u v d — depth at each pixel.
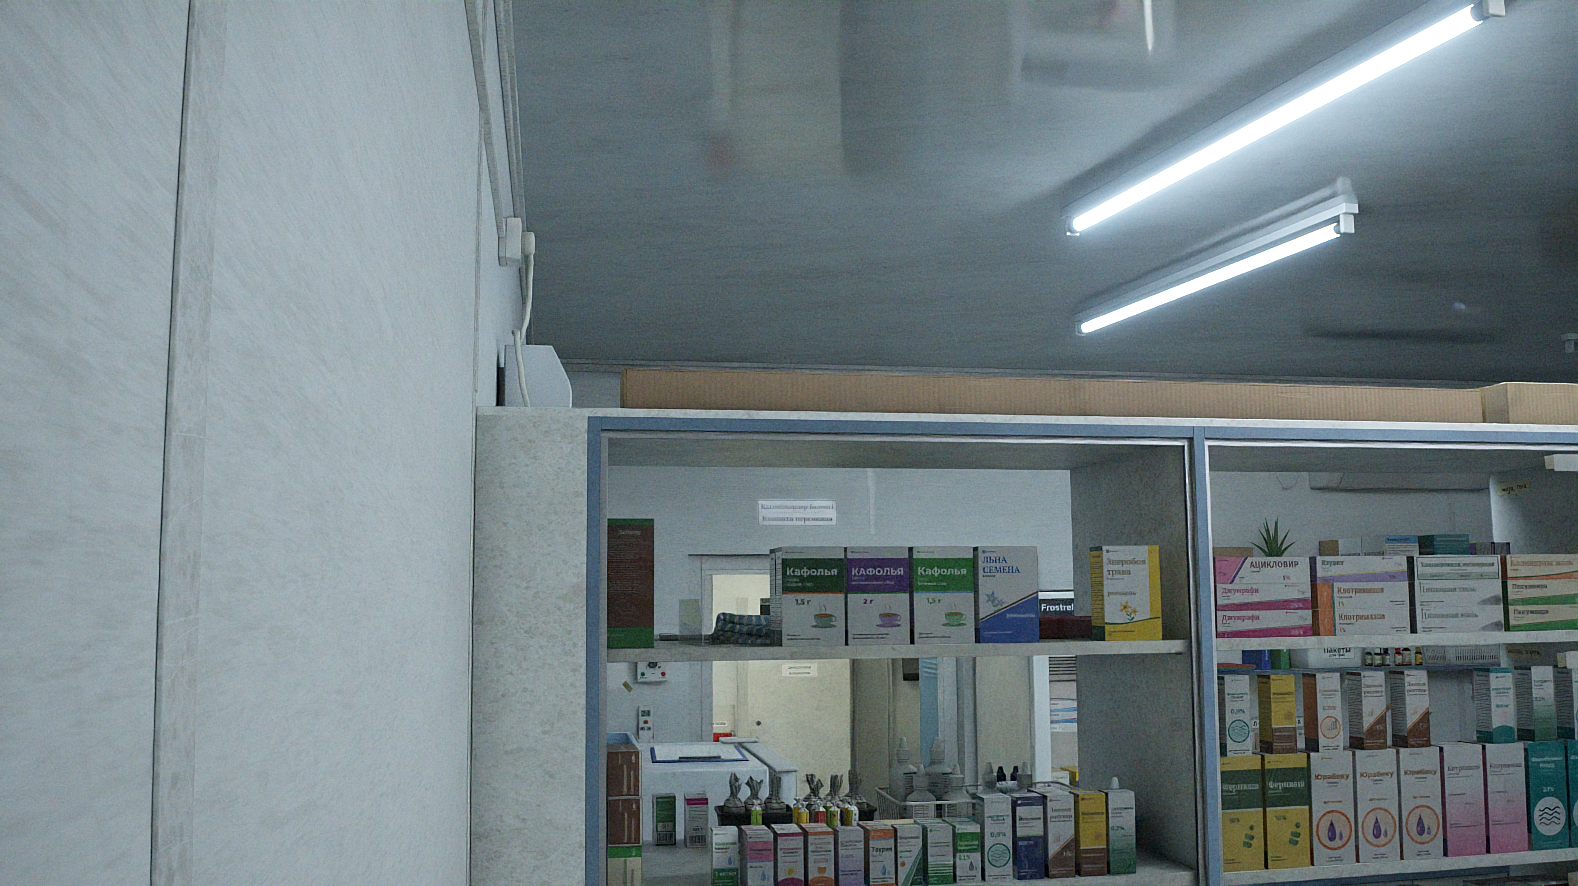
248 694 0.414
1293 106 2.243
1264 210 3.017
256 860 0.425
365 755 0.677
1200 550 1.740
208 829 0.364
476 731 1.559
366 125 0.655
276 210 0.448
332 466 0.571
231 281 0.387
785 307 3.996
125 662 0.293
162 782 0.314
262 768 0.434
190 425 0.338
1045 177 2.779
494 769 1.558
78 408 0.262
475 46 1.400
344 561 0.607
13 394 0.229
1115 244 3.308
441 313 1.107
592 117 2.414
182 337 0.329
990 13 1.994
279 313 0.456
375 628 0.715
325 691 0.557
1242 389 1.822
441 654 1.142
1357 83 2.106
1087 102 2.357
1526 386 1.901
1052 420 1.737
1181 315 4.142
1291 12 1.985
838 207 2.985
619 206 2.962
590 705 1.585
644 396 1.671
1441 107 2.370
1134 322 4.244
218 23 0.357
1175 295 3.613
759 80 2.250
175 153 0.326
